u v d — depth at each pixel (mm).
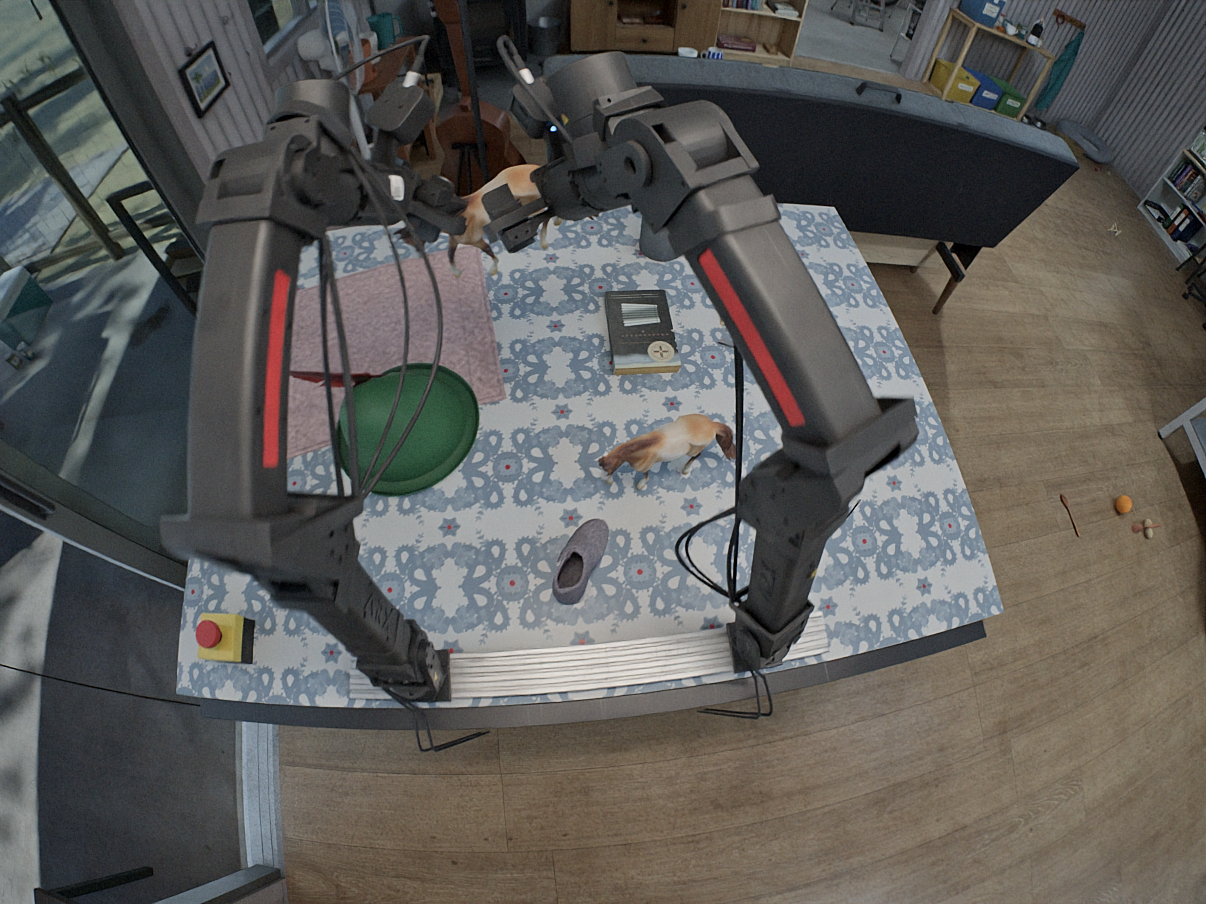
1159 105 2613
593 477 785
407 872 1096
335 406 822
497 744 1286
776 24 3138
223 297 255
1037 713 1296
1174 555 1549
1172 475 1747
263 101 1266
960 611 697
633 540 742
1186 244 2699
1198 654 1325
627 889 1109
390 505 752
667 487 781
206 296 254
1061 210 2734
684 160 272
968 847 1111
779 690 651
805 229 1077
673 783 1251
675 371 874
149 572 877
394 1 2310
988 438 1787
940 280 2191
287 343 293
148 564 877
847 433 291
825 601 706
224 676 614
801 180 1425
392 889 1067
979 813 1160
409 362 866
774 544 404
